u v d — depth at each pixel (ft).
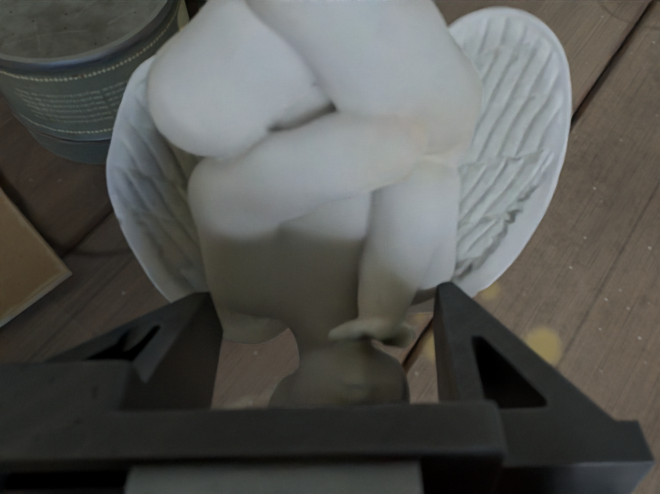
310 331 0.413
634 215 0.753
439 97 0.313
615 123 0.822
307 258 0.390
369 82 0.289
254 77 0.295
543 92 0.448
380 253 0.372
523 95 0.453
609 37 0.900
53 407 0.263
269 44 0.285
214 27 0.289
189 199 0.364
